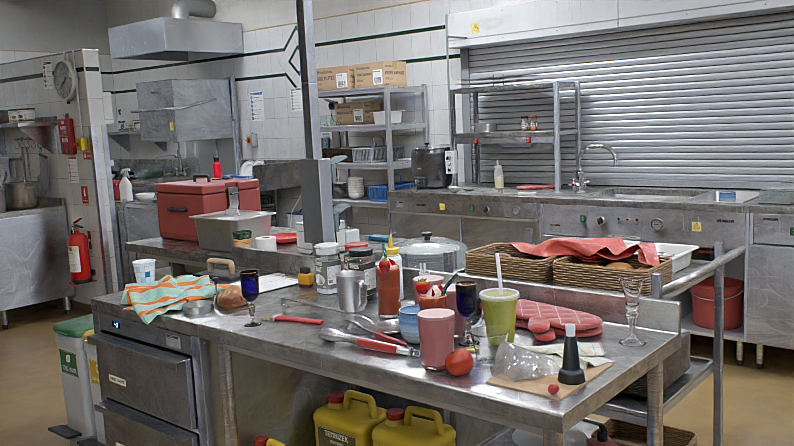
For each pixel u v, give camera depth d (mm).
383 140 6210
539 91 5433
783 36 4372
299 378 2532
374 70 5897
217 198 3574
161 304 2404
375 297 2424
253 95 7579
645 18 4672
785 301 3854
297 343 1968
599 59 5100
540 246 2401
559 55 5288
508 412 1515
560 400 1502
